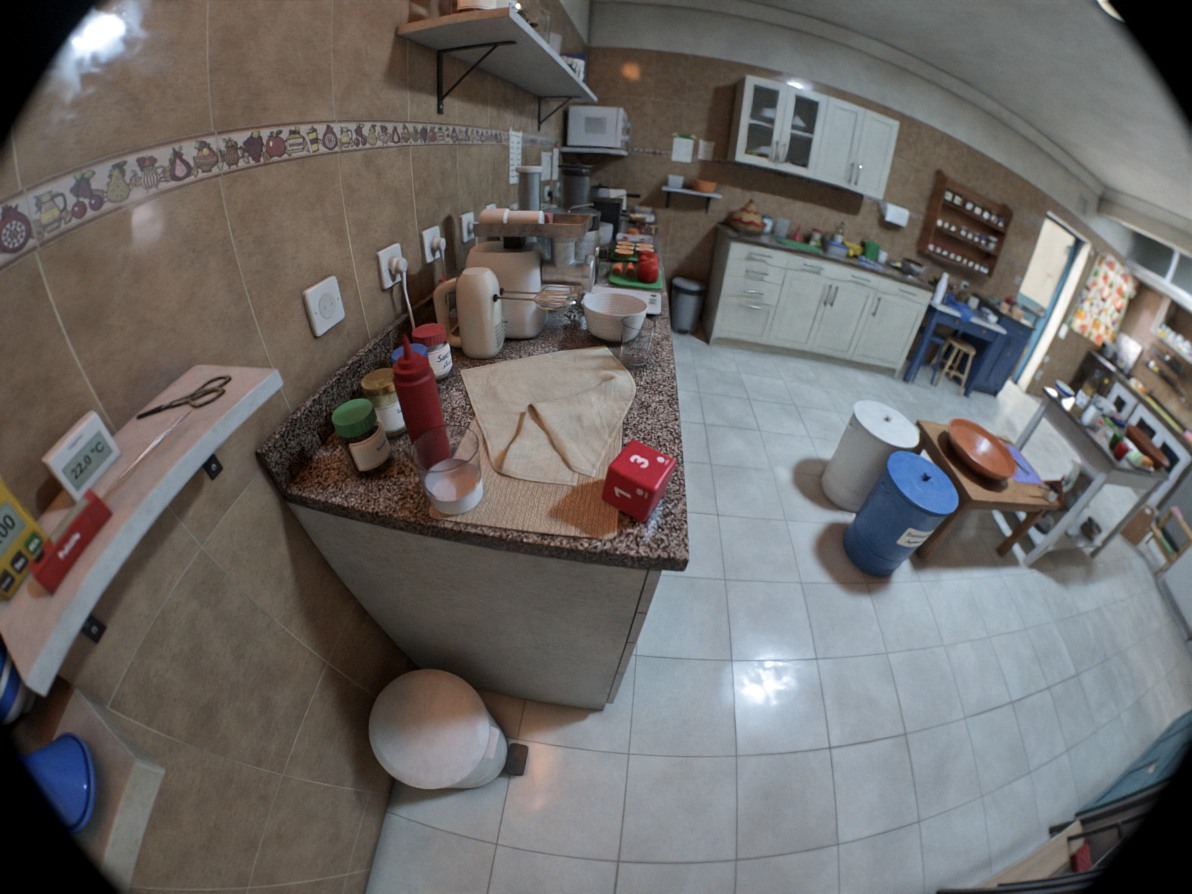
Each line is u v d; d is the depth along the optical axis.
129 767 0.104
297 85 0.334
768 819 0.754
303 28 0.284
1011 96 1.298
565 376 0.770
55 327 0.133
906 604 1.304
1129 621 0.915
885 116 1.820
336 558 0.602
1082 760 0.522
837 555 1.518
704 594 1.379
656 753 0.937
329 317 0.560
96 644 0.164
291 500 0.505
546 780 0.859
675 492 0.555
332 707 0.590
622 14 1.868
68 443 0.141
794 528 1.635
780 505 1.741
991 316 2.347
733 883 0.610
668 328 0.996
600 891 0.609
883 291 2.456
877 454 1.486
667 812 0.795
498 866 0.644
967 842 0.513
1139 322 1.905
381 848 0.617
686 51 2.014
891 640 1.186
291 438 0.500
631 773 0.888
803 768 0.866
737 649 1.207
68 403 0.159
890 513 1.266
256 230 0.372
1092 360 2.548
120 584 0.214
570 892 0.603
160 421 0.241
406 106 0.603
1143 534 1.270
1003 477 1.172
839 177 2.202
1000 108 1.555
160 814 0.151
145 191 0.192
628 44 2.024
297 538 0.542
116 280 0.193
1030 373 3.092
